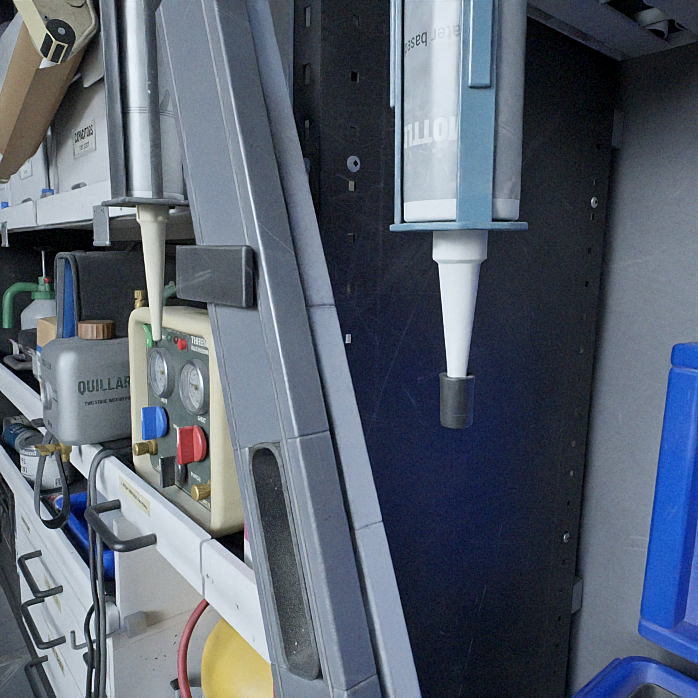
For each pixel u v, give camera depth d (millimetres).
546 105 482
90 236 1734
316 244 302
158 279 468
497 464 504
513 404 508
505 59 220
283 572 295
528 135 472
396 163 247
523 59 229
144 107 430
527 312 503
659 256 561
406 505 433
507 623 549
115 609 771
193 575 544
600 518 629
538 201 493
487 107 218
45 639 1110
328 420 284
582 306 563
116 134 430
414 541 445
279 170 300
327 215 352
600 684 494
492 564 519
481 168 222
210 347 539
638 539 599
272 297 271
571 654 669
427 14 221
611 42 493
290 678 283
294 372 270
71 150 795
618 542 615
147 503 617
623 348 595
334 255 360
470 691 522
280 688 291
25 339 1366
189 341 615
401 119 245
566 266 534
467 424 262
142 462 726
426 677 477
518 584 552
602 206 563
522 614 564
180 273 324
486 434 487
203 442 591
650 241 567
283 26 383
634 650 611
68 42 558
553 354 540
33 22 557
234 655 731
